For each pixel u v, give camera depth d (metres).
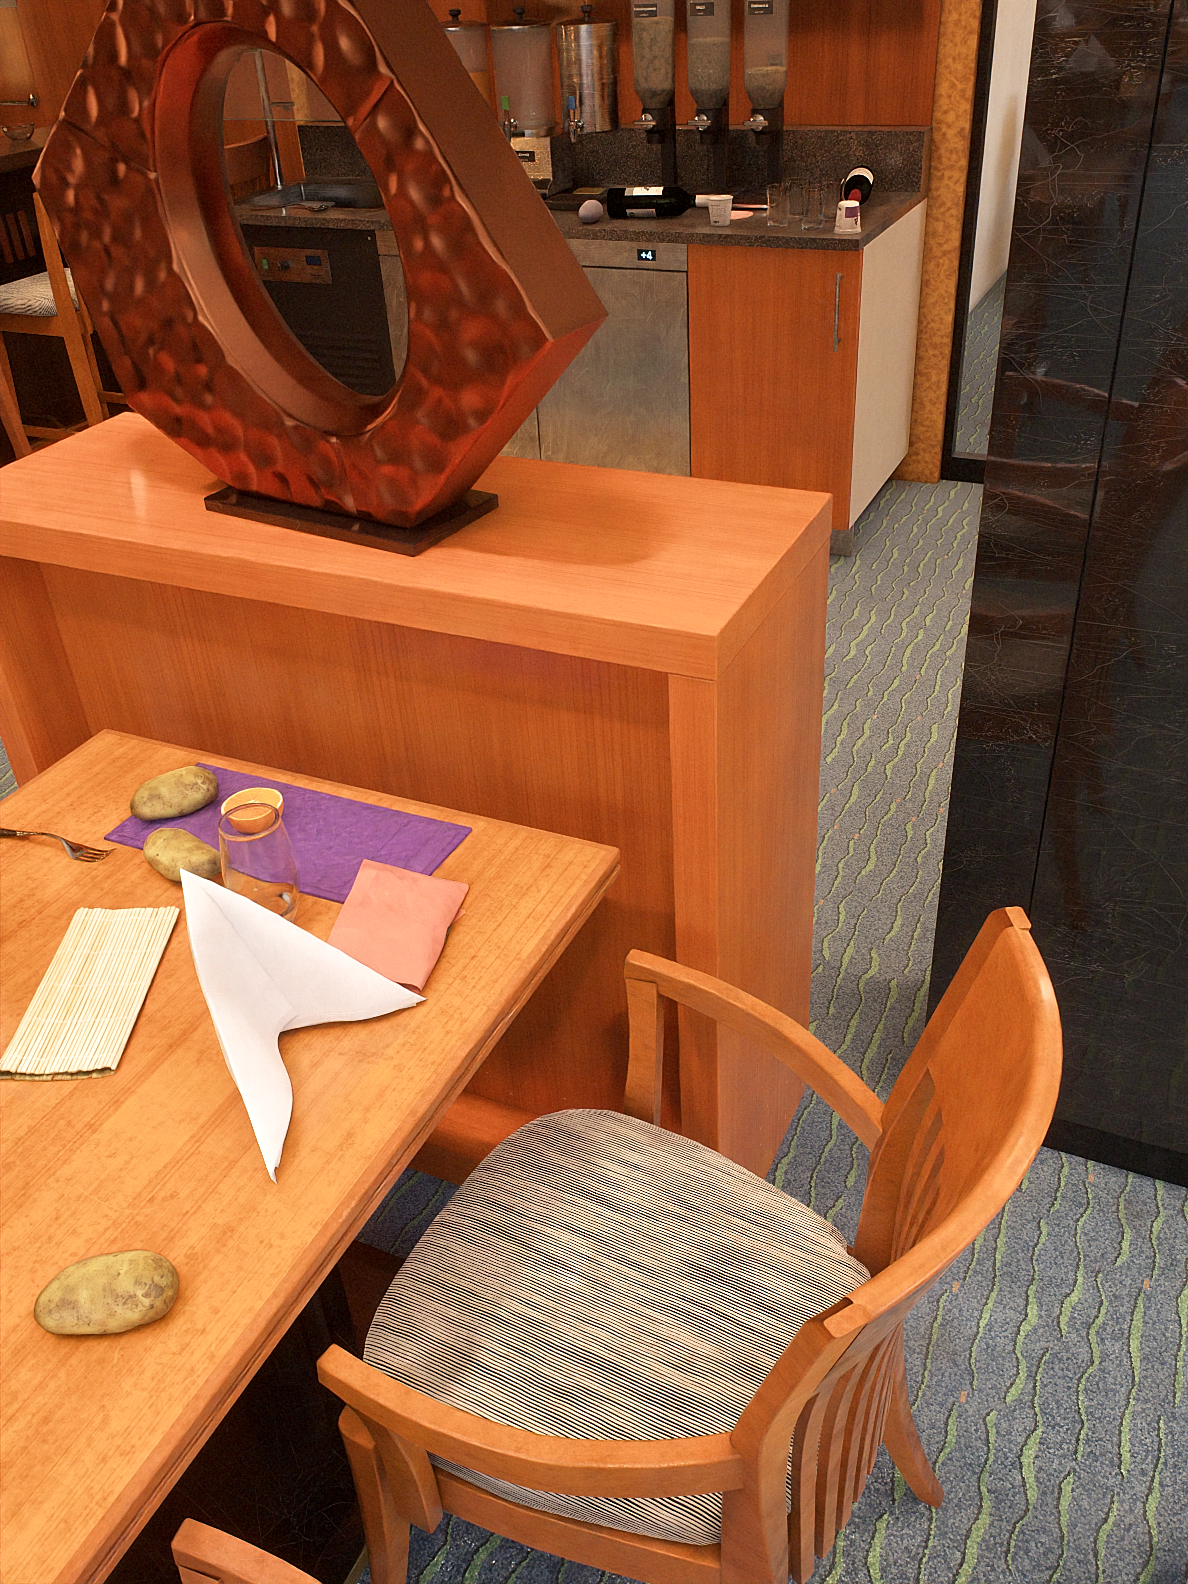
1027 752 1.710
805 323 3.591
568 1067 1.998
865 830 2.808
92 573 1.877
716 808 1.472
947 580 3.785
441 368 1.421
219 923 1.209
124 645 1.928
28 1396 0.997
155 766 1.733
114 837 1.595
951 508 4.214
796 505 1.622
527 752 1.702
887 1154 1.298
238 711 1.897
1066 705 1.654
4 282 4.447
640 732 1.607
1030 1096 0.980
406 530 1.574
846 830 2.812
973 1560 1.582
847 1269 1.359
